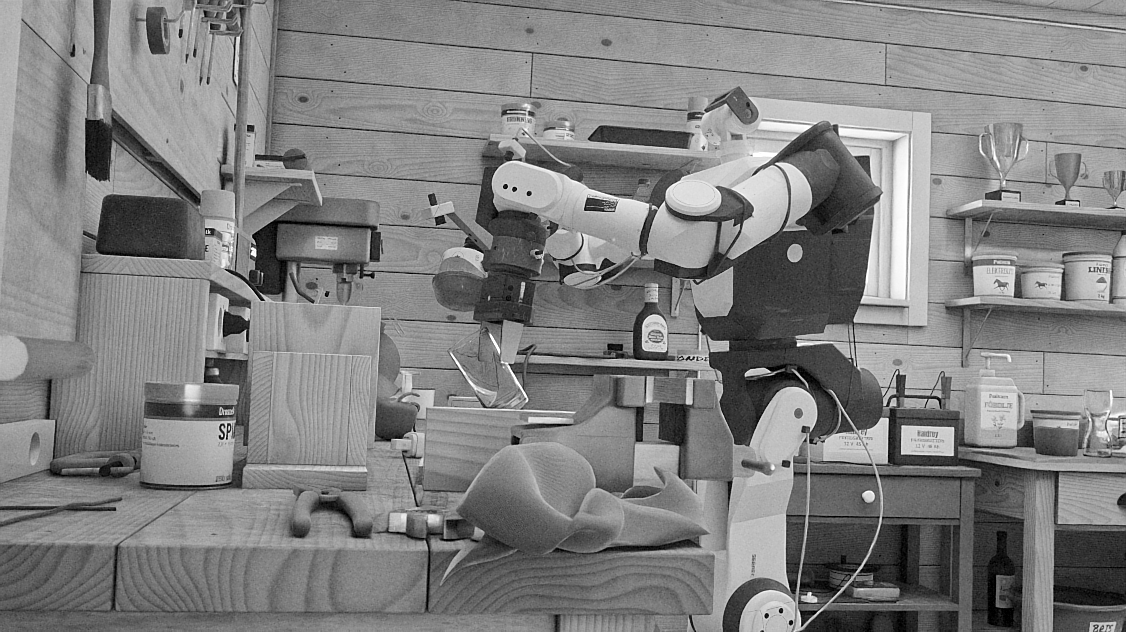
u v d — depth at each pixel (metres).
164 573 0.713
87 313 1.240
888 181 3.732
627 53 3.487
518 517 0.704
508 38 3.423
